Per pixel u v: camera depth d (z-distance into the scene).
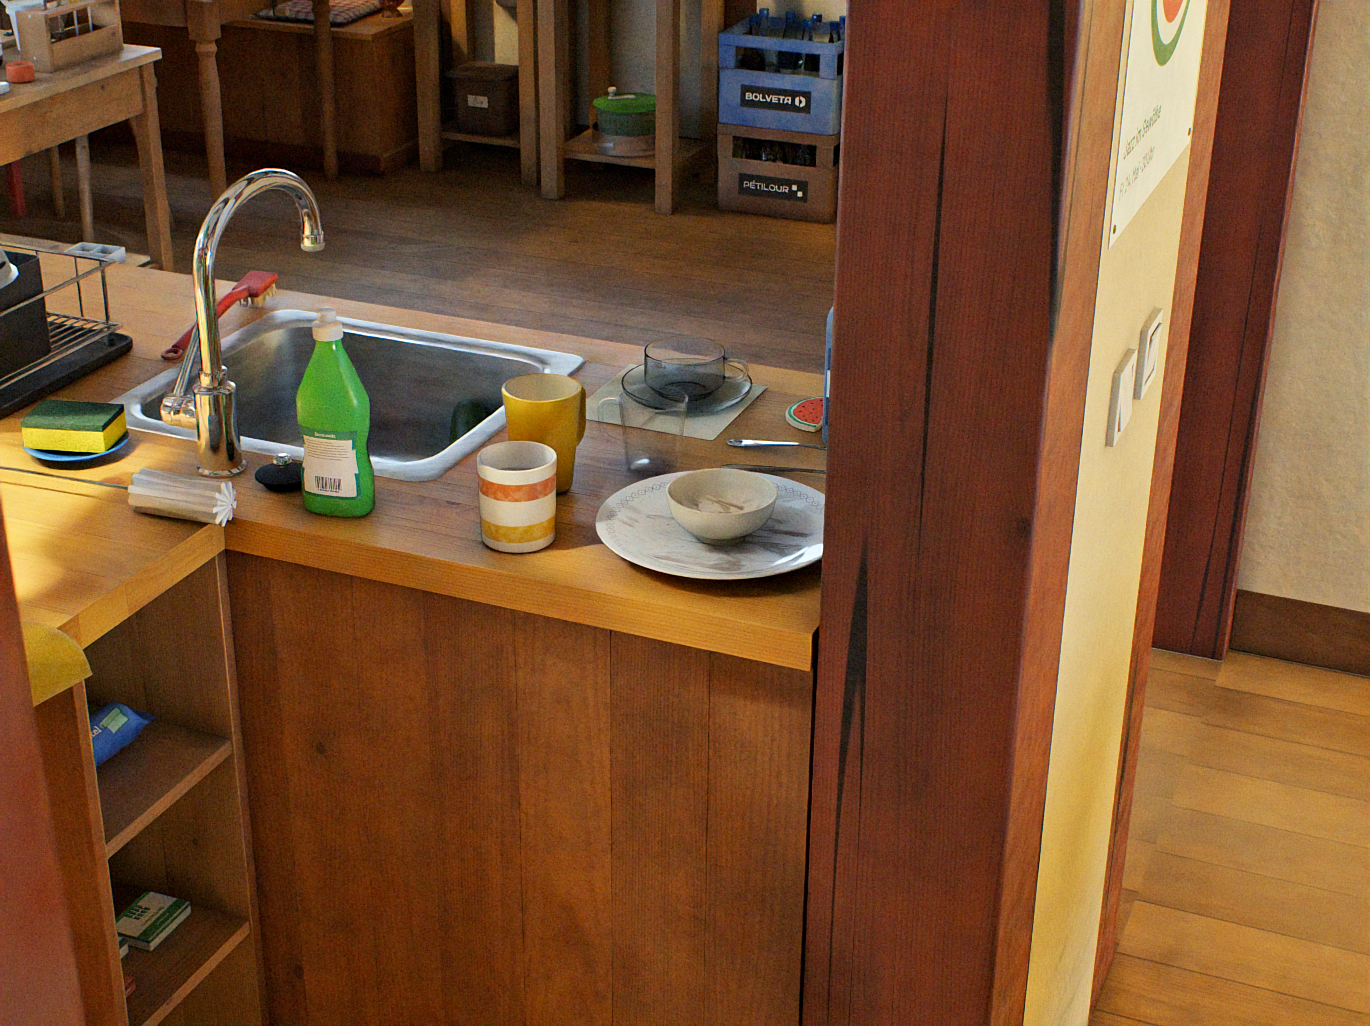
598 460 2.333
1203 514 3.666
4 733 0.539
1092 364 1.953
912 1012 2.096
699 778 2.122
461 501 2.229
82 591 2.030
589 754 2.166
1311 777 3.415
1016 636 1.878
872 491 1.877
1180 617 3.762
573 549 2.126
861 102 1.735
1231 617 3.755
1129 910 3.076
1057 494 1.900
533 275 5.714
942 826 1.992
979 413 1.805
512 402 2.192
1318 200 3.424
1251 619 3.764
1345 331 3.492
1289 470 3.626
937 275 1.770
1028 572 1.850
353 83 6.476
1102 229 1.883
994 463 1.819
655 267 5.789
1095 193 1.816
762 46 6.028
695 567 2.072
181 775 2.263
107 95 4.712
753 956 2.187
